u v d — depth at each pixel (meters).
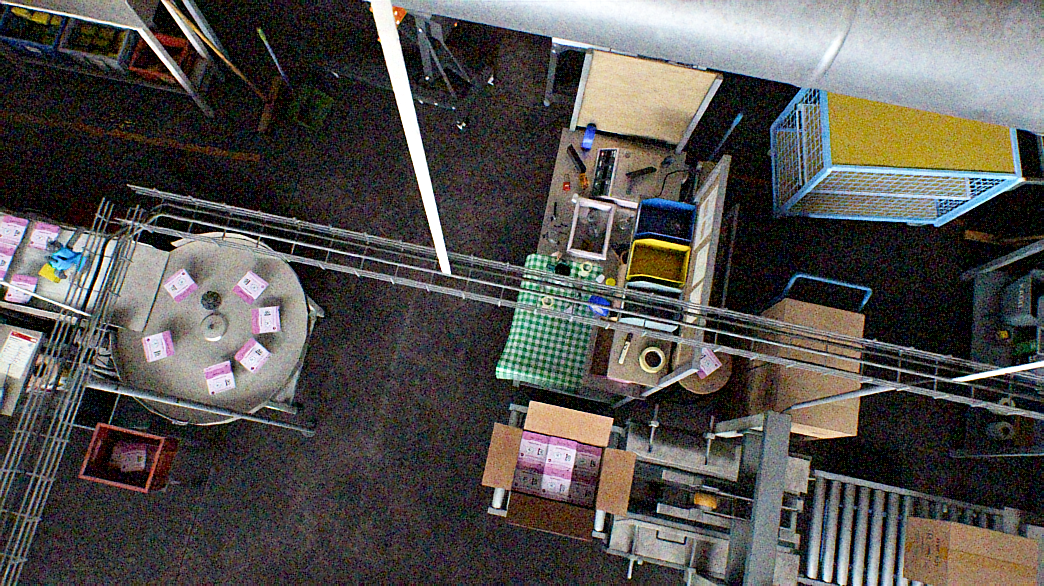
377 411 4.290
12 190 4.597
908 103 1.425
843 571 3.520
